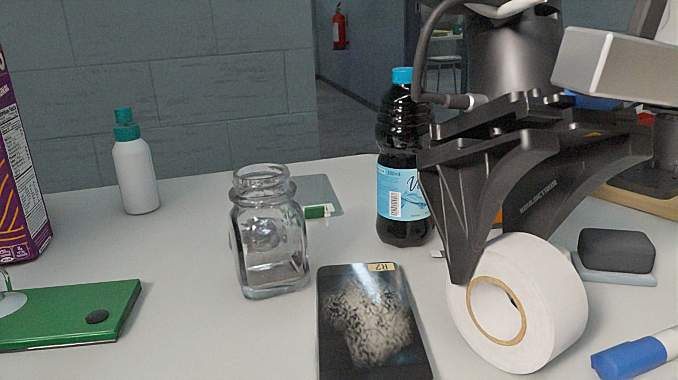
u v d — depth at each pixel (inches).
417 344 12.58
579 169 10.89
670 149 21.41
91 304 14.83
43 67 59.14
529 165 9.57
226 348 13.30
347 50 219.15
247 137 68.75
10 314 14.48
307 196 23.62
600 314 13.85
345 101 215.26
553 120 9.59
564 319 10.54
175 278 16.94
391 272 16.00
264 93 67.24
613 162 10.12
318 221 20.84
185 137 66.54
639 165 22.62
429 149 11.71
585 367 11.91
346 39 218.28
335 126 172.37
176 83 63.84
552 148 8.95
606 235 15.54
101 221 21.95
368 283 15.44
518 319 12.53
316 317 14.10
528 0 8.77
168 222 21.49
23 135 18.77
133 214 22.40
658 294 14.59
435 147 11.47
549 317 10.37
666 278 15.38
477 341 12.44
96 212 22.99
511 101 9.61
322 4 252.92
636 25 7.80
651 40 7.54
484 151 10.09
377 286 15.25
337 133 162.97
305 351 13.04
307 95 68.88
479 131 12.46
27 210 18.29
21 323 14.02
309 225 20.51
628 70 7.54
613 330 13.16
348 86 225.76
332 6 233.98
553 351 10.58
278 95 67.83
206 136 67.23
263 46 65.05
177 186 25.87
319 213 20.89
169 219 21.80
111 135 63.96
